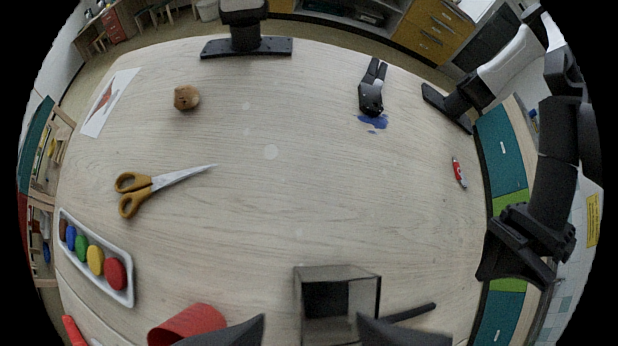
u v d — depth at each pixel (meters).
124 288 0.145
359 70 0.331
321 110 0.282
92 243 0.142
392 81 0.343
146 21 1.046
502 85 0.178
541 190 0.060
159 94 0.240
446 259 0.254
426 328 0.213
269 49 0.294
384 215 0.253
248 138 0.248
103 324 0.095
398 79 0.351
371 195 0.258
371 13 1.191
